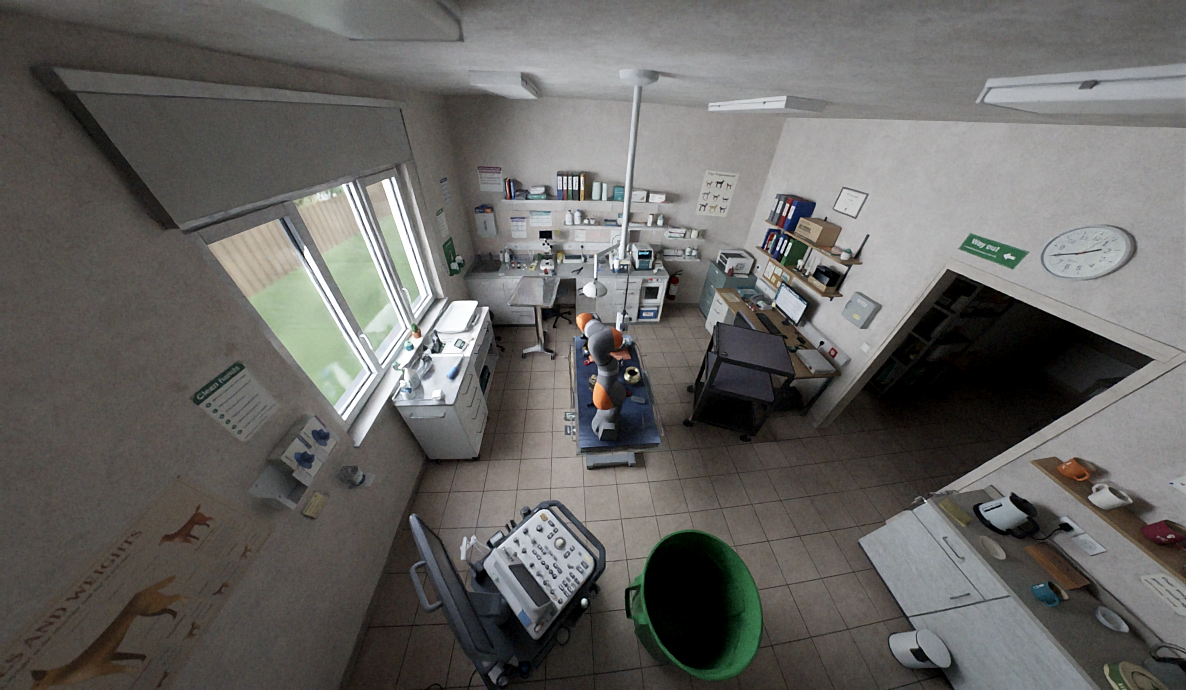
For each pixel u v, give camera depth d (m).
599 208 3.942
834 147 2.772
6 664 0.531
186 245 0.905
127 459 0.751
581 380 2.560
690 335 4.425
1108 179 1.221
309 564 1.334
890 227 2.287
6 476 0.555
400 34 0.610
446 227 3.177
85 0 0.518
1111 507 1.152
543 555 1.469
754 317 3.558
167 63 0.831
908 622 1.786
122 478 0.738
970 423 3.211
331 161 1.486
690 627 1.773
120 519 0.727
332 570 1.469
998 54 0.614
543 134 3.335
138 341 0.785
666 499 2.474
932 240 1.989
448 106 3.064
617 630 1.763
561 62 1.238
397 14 0.490
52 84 0.604
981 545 1.419
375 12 0.477
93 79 0.651
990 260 1.672
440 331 2.750
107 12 0.581
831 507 2.426
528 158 3.480
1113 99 0.597
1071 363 3.564
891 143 2.230
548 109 3.183
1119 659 1.057
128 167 0.736
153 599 0.778
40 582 0.587
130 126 0.729
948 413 3.331
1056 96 0.680
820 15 0.552
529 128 3.283
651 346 4.172
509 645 1.219
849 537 2.229
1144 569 1.122
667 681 1.578
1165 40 0.436
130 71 0.750
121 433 0.742
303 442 1.290
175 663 0.809
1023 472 1.527
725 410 3.053
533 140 3.364
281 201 1.340
